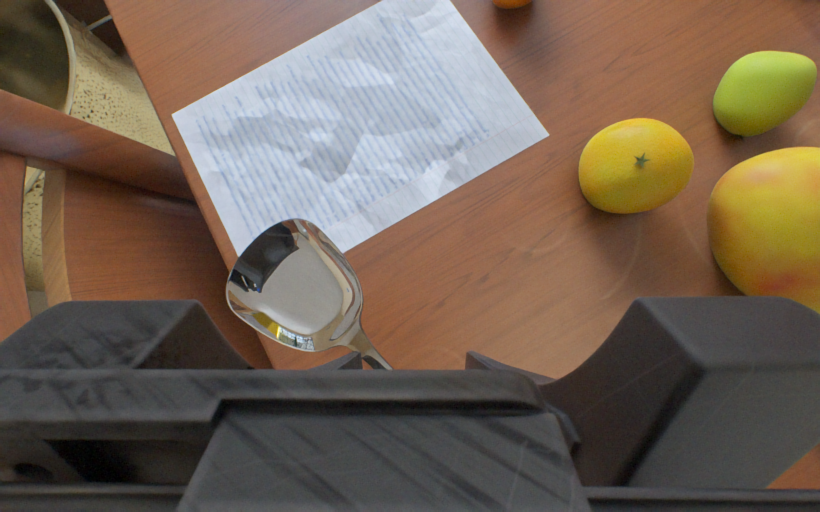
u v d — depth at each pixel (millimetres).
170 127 334
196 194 318
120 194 347
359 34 339
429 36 333
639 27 321
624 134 242
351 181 310
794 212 215
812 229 212
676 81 308
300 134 323
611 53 318
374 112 322
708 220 263
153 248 368
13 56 751
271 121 327
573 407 58
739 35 313
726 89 278
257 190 315
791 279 226
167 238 389
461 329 280
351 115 323
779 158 229
